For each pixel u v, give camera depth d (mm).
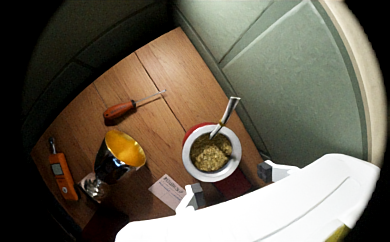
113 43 284
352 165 77
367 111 62
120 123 290
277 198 81
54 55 169
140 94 292
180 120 309
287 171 117
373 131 59
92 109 277
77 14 139
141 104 294
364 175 59
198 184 131
